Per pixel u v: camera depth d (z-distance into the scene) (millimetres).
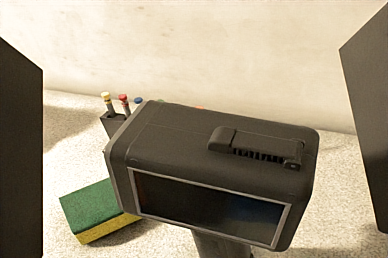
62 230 435
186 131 240
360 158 467
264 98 539
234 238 256
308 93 500
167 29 522
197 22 492
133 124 246
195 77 566
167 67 576
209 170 215
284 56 474
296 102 520
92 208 416
